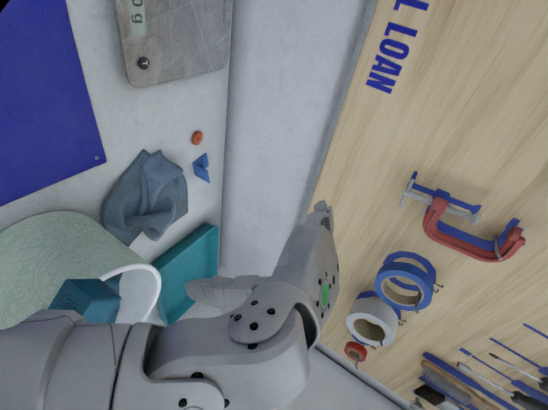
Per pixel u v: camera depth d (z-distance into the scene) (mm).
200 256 896
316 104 541
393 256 607
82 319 164
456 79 390
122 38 360
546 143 372
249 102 621
